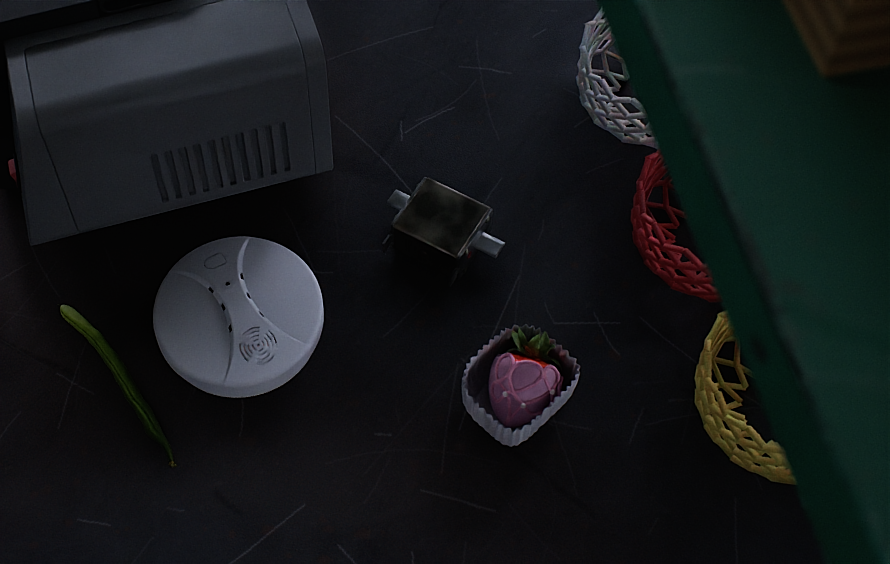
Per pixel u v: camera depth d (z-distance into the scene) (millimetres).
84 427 795
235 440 783
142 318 835
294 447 778
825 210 260
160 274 853
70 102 753
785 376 248
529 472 759
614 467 758
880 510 225
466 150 893
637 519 739
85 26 785
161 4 791
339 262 849
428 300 829
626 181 870
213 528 753
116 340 827
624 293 822
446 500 753
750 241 258
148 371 813
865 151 267
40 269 862
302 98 789
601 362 796
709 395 733
